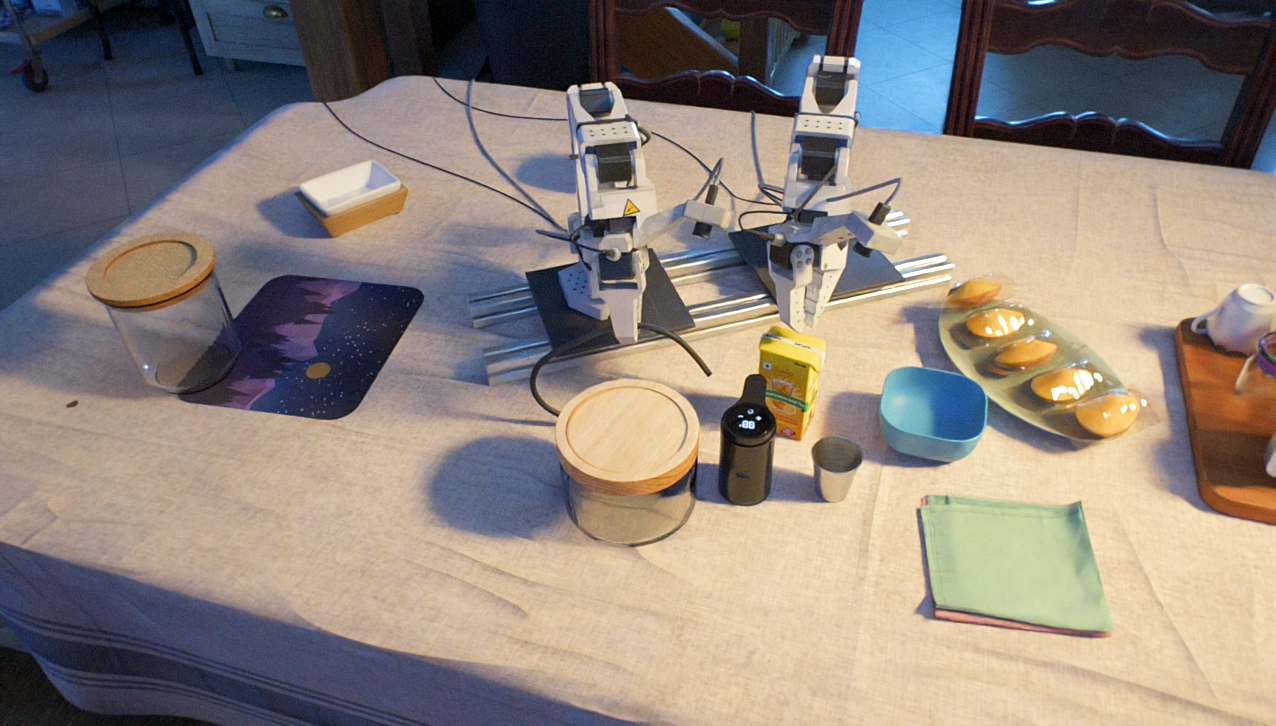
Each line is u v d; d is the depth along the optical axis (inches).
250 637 32.04
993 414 37.72
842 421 37.61
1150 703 27.92
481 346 41.81
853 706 27.57
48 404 39.55
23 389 40.10
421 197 51.98
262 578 31.30
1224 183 49.52
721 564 32.29
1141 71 132.53
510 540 33.21
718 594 31.24
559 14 99.42
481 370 40.54
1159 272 44.91
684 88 63.37
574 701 27.46
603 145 32.22
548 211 50.52
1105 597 30.42
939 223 48.67
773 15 59.03
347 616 29.99
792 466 35.78
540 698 27.83
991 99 126.73
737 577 31.84
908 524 33.49
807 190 32.46
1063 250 46.52
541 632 29.66
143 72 140.66
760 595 31.22
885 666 28.89
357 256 47.61
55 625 37.05
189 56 137.91
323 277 46.24
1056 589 30.85
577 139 33.11
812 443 36.70
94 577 32.34
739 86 62.05
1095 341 41.09
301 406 38.93
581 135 32.51
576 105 35.23
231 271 46.81
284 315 43.79
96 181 115.12
